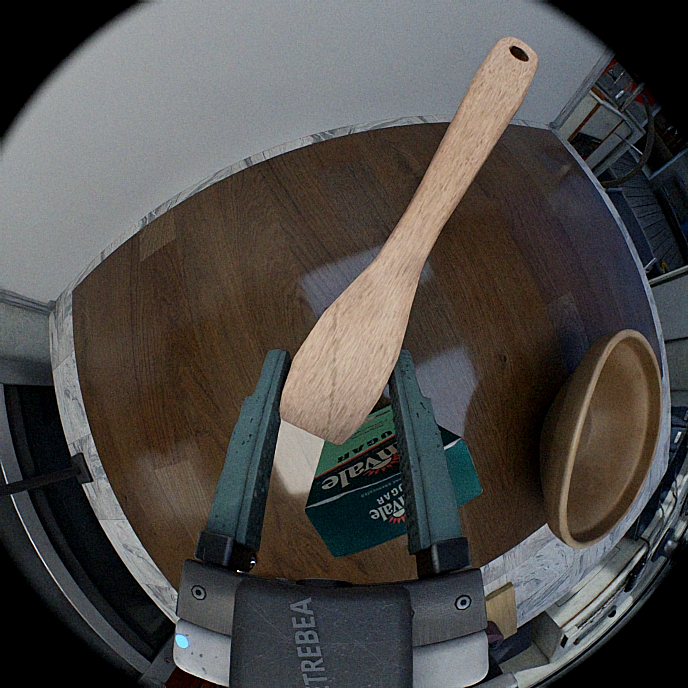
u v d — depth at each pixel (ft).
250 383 0.960
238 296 1.000
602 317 0.976
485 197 1.052
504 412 0.934
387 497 0.363
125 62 0.230
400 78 0.819
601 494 0.642
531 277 1.001
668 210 4.182
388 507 0.360
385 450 0.493
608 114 0.812
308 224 1.033
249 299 0.998
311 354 0.364
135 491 0.895
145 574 0.820
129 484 0.899
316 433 0.380
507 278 1.000
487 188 1.060
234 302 0.997
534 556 0.827
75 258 0.928
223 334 0.983
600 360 0.542
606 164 2.720
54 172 0.401
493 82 0.190
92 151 0.490
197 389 0.958
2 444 0.458
